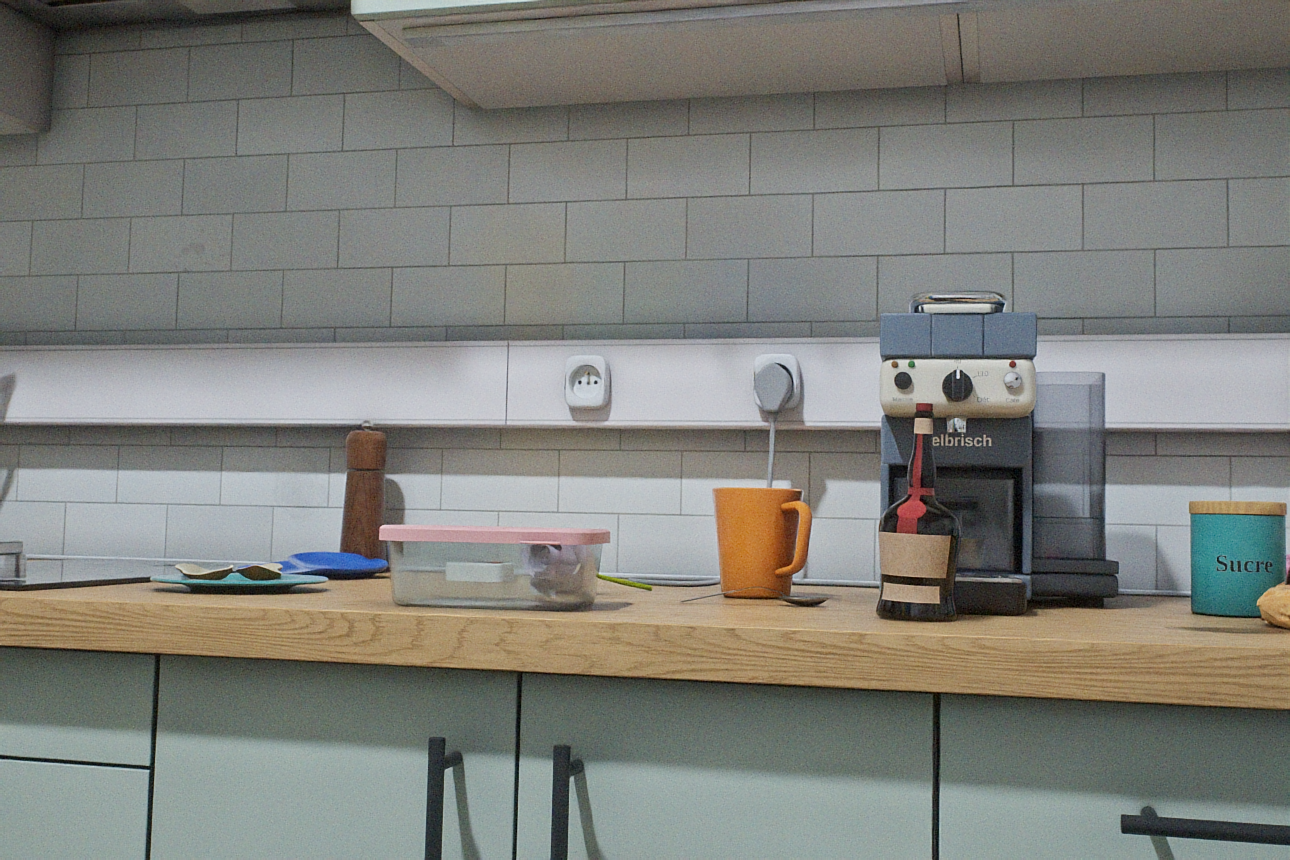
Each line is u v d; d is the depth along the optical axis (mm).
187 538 1728
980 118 1536
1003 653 886
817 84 1557
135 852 1054
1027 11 1321
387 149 1706
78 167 1809
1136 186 1490
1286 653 846
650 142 1625
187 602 1045
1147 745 889
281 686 1036
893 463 1197
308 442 1699
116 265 1784
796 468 1553
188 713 1053
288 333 1717
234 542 1712
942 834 915
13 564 1192
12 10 1754
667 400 1543
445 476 1653
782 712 946
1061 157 1512
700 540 1573
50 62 1824
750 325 1579
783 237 1578
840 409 1497
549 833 978
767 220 1584
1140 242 1485
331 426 1675
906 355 1148
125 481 1755
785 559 1246
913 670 898
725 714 955
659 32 1400
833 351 1504
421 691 1010
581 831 973
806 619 1005
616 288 1621
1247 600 1125
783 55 1462
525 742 988
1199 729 882
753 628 925
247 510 1711
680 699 964
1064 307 1498
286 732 1032
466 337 1661
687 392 1539
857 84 1554
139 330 1768
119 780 1062
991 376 1133
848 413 1494
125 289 1778
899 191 1551
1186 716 885
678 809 958
